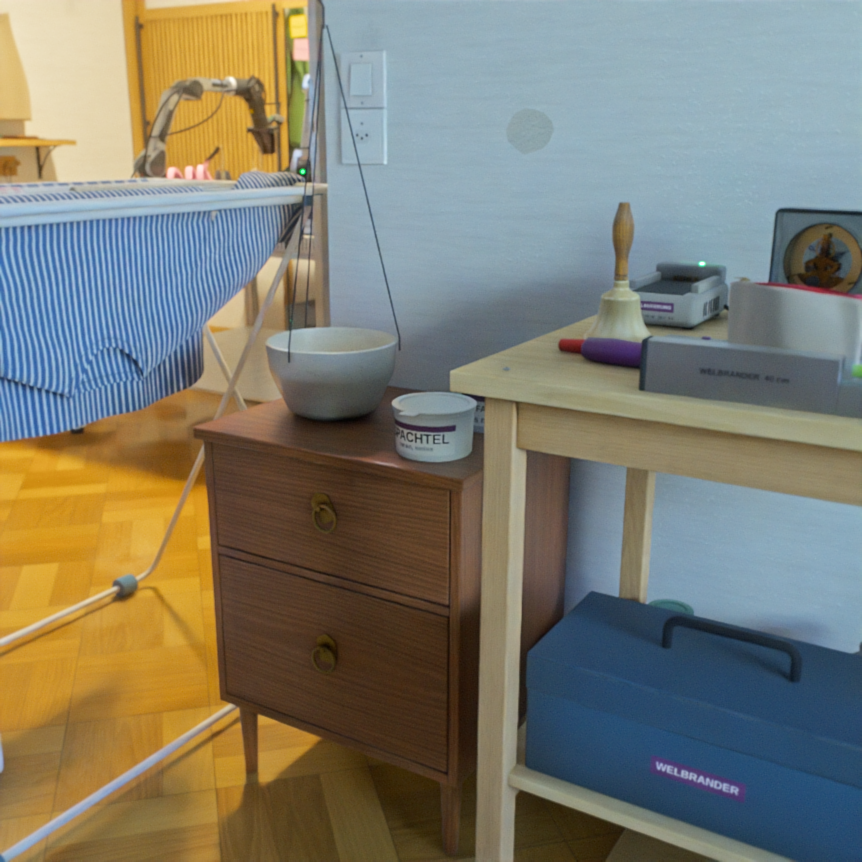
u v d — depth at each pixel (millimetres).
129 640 2094
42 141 3941
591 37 1423
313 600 1450
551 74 1467
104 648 2061
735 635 1085
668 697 1045
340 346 1612
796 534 1443
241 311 4527
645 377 943
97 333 1558
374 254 1704
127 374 1632
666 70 1381
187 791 1611
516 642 1121
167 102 3107
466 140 1563
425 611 1350
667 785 1071
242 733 1637
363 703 1448
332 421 1506
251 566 1500
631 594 1516
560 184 1501
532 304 1573
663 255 1446
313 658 1463
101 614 2208
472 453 1354
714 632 1097
